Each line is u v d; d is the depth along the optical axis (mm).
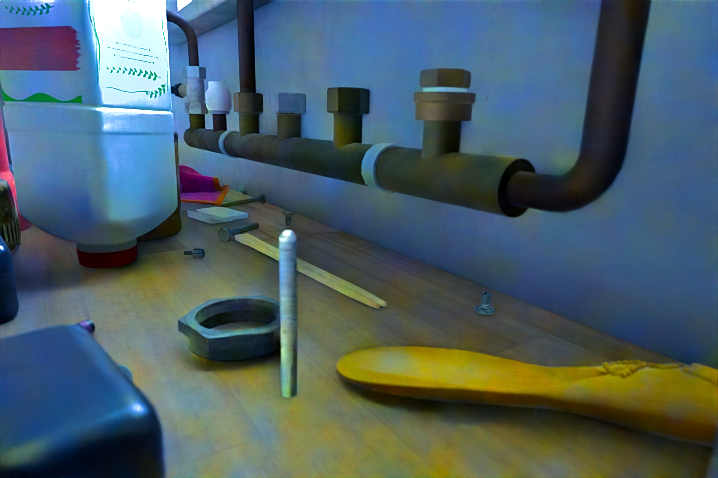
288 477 153
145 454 111
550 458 165
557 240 289
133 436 108
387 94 412
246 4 428
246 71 441
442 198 233
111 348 235
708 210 222
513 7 297
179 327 236
